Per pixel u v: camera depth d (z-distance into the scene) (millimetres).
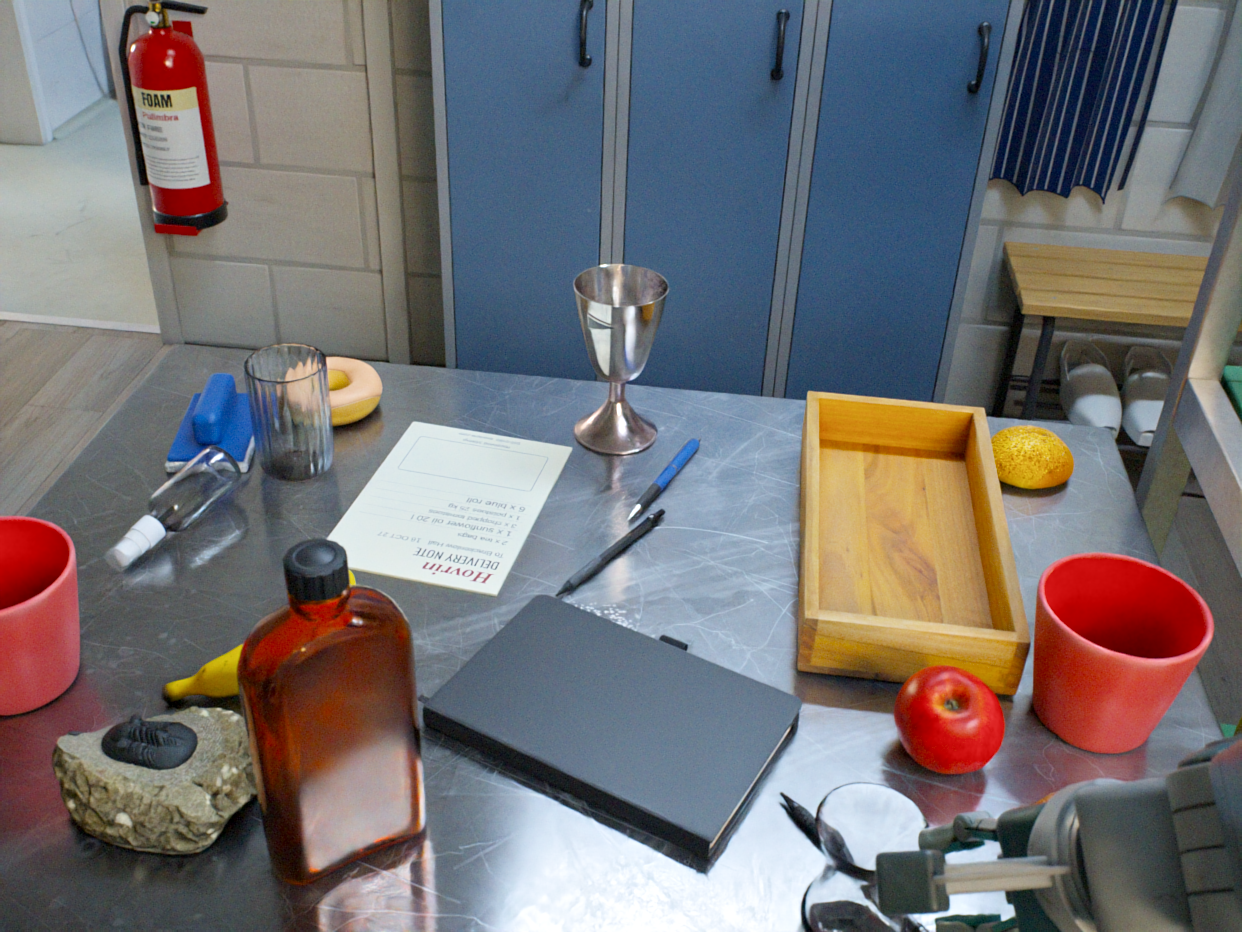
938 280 2227
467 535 1017
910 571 982
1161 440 1108
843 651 882
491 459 1108
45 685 840
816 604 881
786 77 2070
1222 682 2173
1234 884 397
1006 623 893
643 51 2076
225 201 2746
